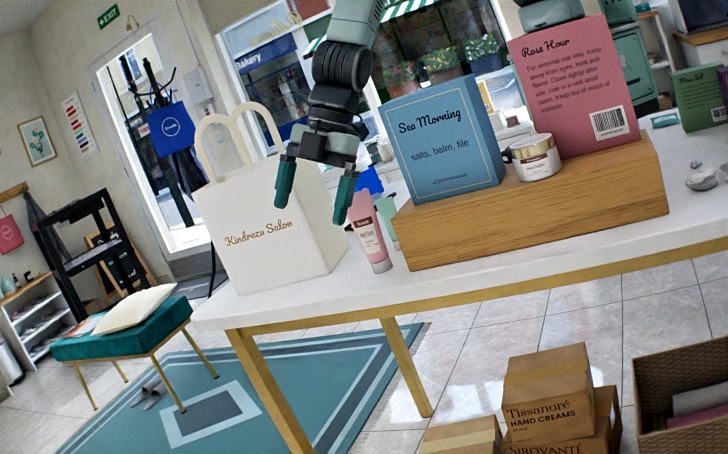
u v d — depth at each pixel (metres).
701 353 1.196
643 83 0.985
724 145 0.828
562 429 1.144
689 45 2.347
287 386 2.261
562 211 0.736
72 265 3.506
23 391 3.418
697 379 1.221
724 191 0.669
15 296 3.781
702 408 1.149
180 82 4.056
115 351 2.289
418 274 0.840
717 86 0.910
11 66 4.347
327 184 3.526
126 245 3.555
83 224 4.924
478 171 0.794
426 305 0.890
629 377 1.489
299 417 1.990
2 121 4.215
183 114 3.367
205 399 2.393
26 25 4.425
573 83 0.740
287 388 2.244
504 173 0.823
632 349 1.608
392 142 0.830
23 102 4.455
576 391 1.103
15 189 4.254
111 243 3.744
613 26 0.982
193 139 3.404
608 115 0.740
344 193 0.815
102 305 4.923
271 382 1.119
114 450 2.162
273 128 1.071
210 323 1.010
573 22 0.707
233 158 4.143
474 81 0.794
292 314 0.921
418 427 1.691
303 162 1.017
